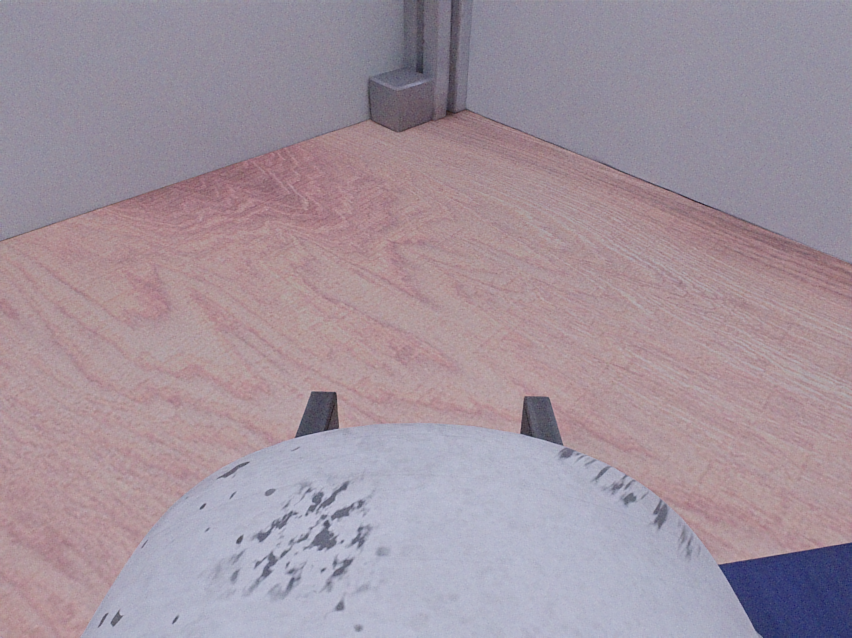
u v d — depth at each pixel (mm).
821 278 330
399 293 314
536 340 287
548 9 411
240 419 247
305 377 266
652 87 381
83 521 211
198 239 351
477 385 264
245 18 380
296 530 52
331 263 334
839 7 293
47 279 319
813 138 327
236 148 421
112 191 376
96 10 322
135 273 324
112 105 351
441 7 436
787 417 252
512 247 349
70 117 339
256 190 397
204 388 260
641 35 372
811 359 280
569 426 247
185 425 244
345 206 383
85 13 319
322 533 51
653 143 398
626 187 408
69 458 231
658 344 286
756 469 232
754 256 346
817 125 323
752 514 217
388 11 453
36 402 253
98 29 327
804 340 290
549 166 431
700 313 305
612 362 276
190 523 59
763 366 276
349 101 470
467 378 267
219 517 57
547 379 267
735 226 371
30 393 256
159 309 301
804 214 348
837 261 343
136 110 362
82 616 186
